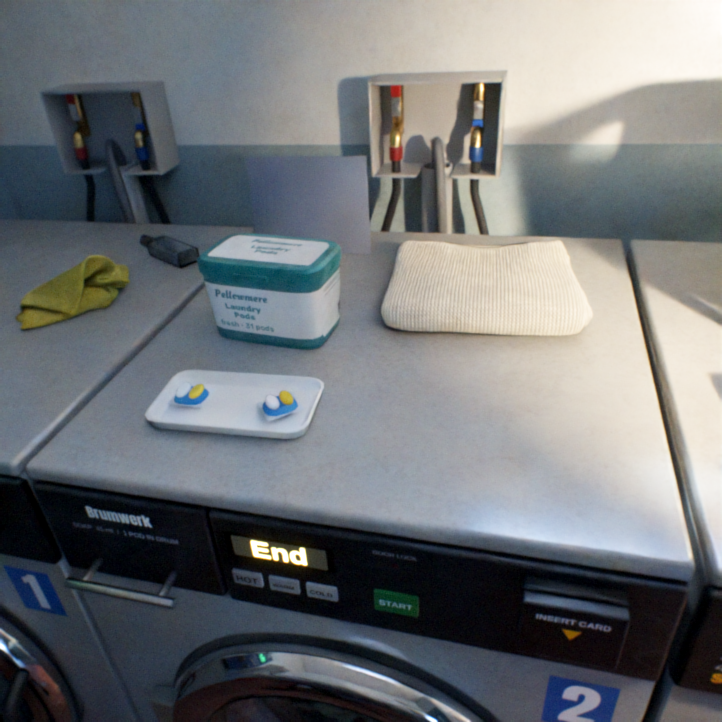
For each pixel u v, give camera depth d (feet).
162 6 4.053
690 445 2.168
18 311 3.408
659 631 1.903
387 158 4.192
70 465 2.301
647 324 2.941
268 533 2.133
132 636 2.817
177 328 3.125
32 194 5.118
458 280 2.974
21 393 2.726
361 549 2.053
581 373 2.570
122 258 3.943
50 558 2.596
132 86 4.186
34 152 4.897
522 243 3.647
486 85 3.798
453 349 2.789
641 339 2.758
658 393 2.593
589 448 2.190
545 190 4.061
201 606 2.531
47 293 3.292
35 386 2.765
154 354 2.928
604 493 2.008
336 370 2.711
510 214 4.203
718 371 2.518
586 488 2.032
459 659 2.276
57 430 2.545
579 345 2.747
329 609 2.282
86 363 2.901
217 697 2.586
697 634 1.871
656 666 1.992
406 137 4.086
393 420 2.394
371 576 2.116
